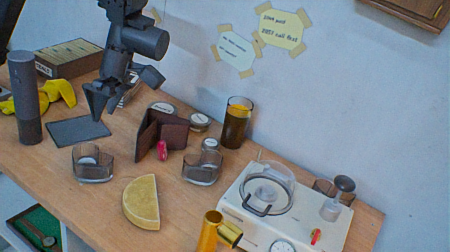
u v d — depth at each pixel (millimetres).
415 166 828
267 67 939
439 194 822
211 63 1033
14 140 853
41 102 964
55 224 1151
